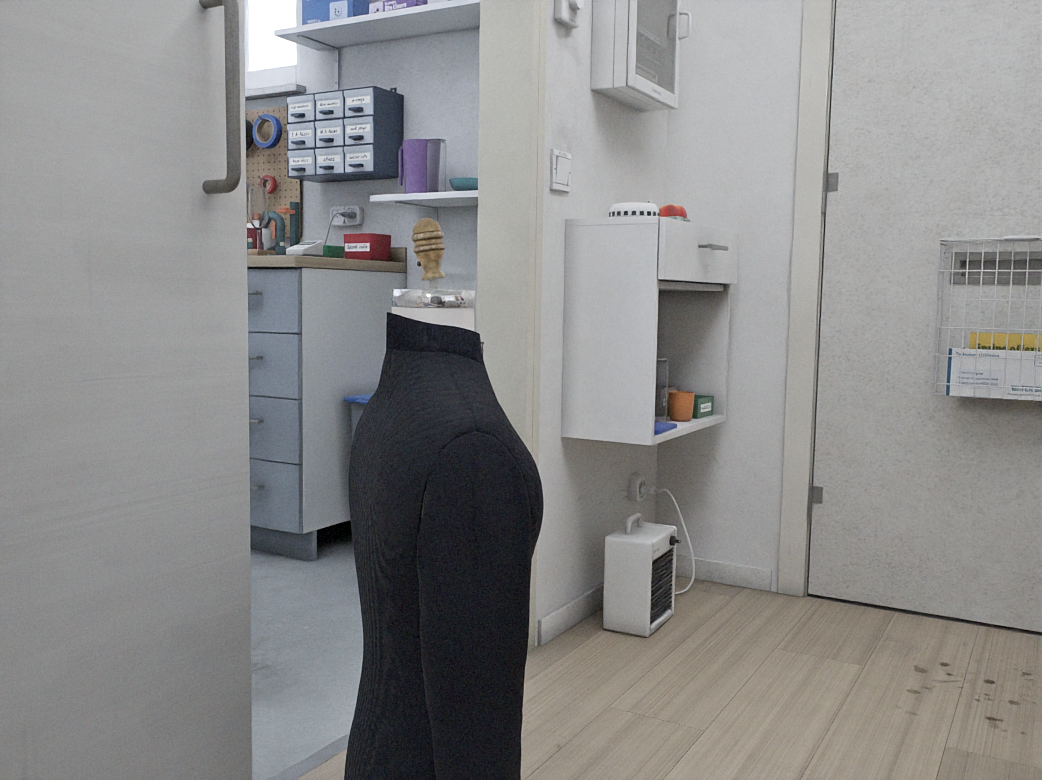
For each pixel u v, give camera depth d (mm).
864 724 1768
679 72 2588
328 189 3226
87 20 1023
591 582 2372
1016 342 2165
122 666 1113
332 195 3220
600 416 2122
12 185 962
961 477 2316
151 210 1108
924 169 2305
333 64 3175
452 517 961
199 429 1189
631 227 2051
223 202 1200
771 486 2549
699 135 2574
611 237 2076
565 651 2105
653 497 2702
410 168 2842
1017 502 2260
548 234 2065
